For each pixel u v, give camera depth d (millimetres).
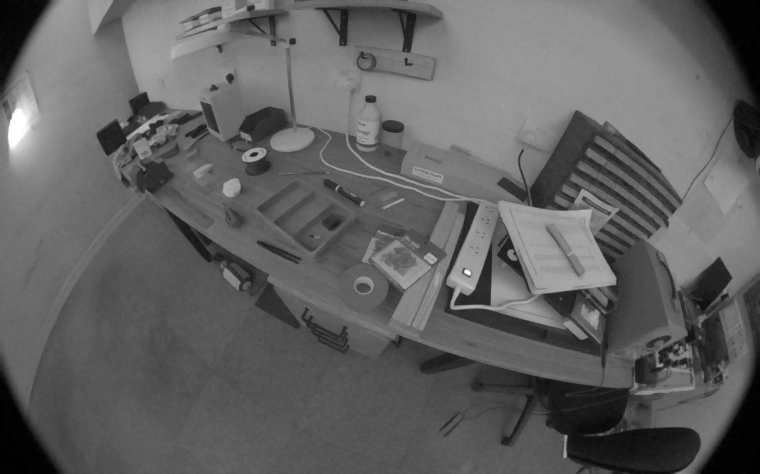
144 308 912
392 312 404
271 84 724
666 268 263
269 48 605
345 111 724
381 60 536
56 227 580
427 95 587
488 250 497
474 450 703
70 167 625
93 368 527
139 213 1352
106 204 1067
